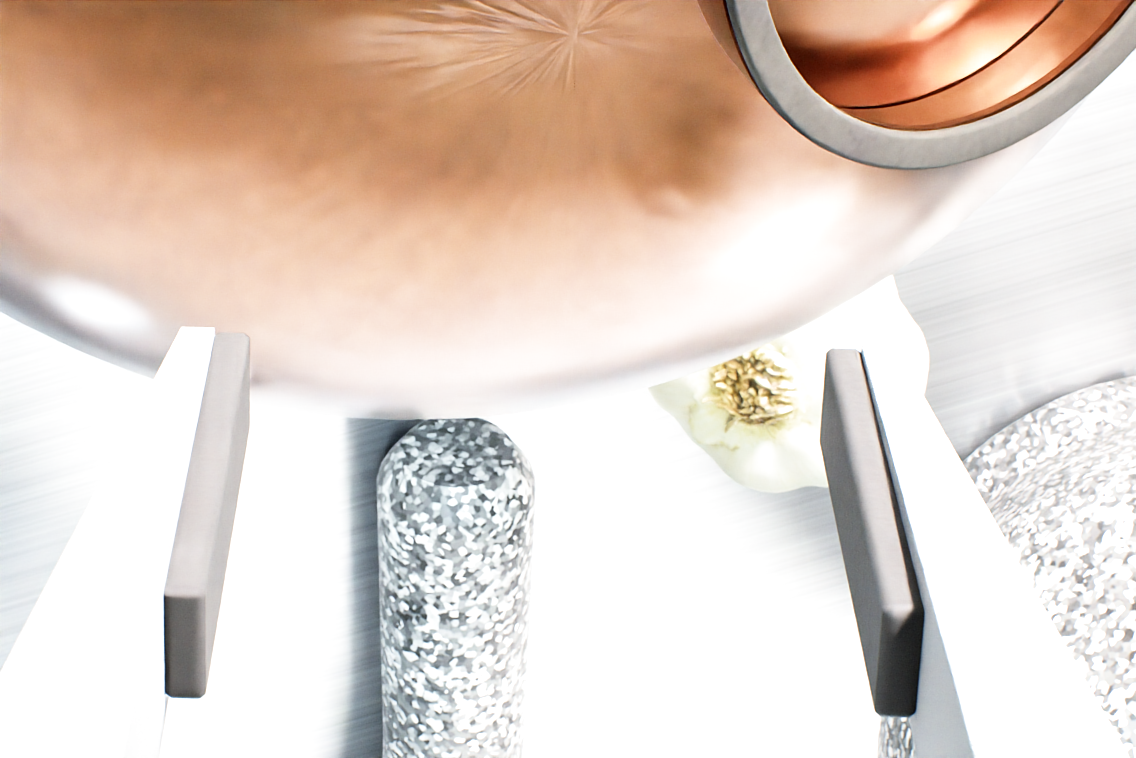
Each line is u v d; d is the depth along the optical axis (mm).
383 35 320
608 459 618
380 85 324
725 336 374
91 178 341
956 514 168
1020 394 634
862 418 181
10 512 590
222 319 358
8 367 569
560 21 320
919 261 605
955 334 619
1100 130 595
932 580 161
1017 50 348
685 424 587
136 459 172
